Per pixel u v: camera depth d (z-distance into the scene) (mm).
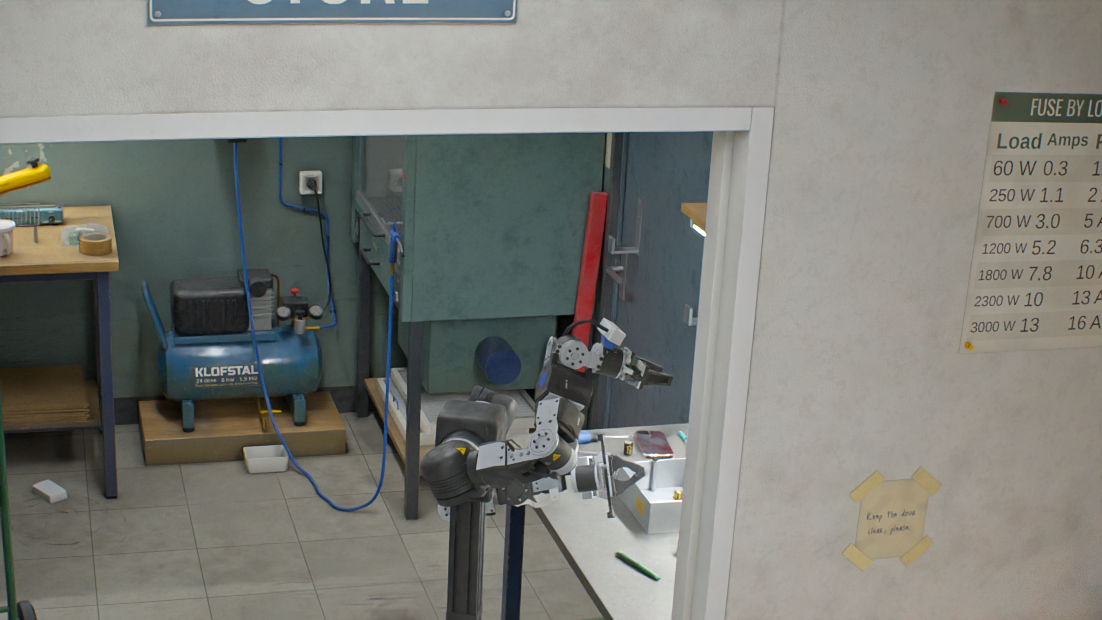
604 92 2010
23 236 5568
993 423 2332
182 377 5923
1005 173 2205
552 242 5478
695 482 2279
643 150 5195
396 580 5244
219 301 5909
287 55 1887
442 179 5302
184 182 6034
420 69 1937
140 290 6115
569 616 5090
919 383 2274
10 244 5308
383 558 5379
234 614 4973
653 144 5107
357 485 5887
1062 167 2228
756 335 2176
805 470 2266
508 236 5427
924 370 2269
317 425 6115
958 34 2120
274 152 6094
